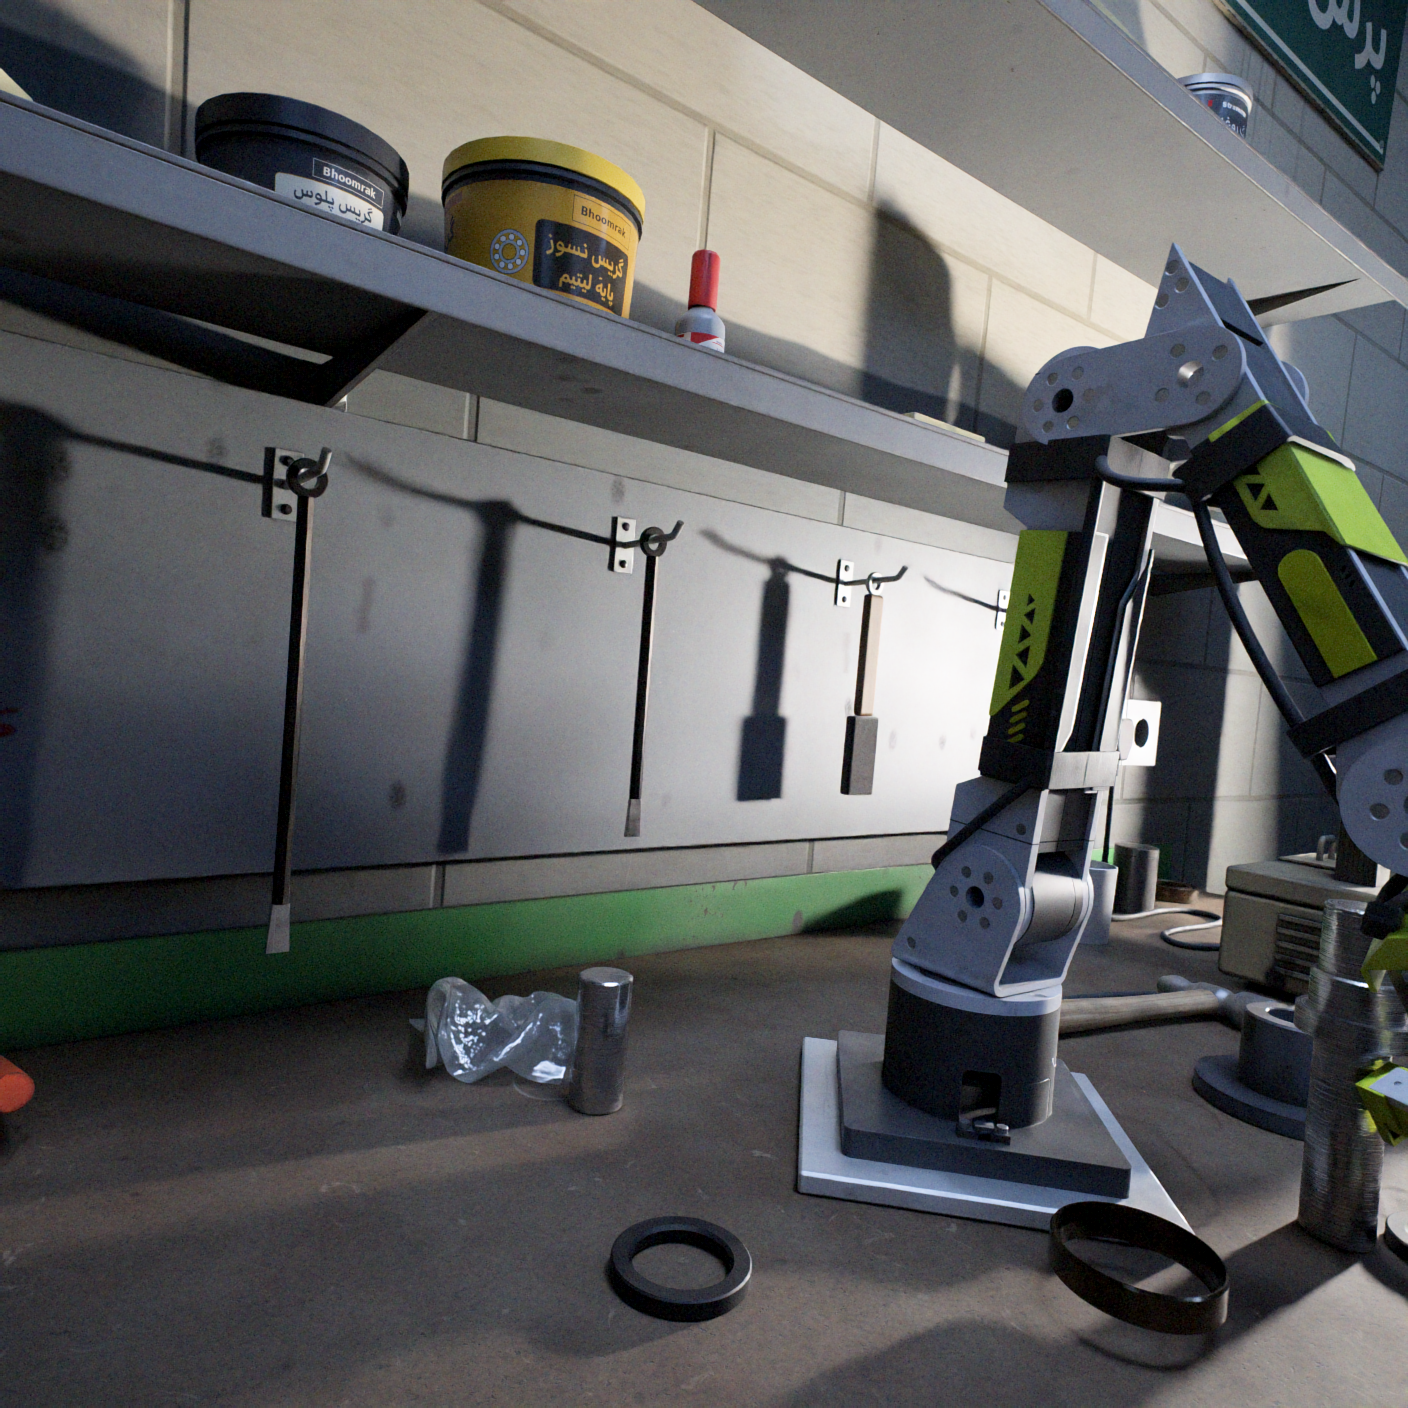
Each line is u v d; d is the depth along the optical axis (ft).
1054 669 1.648
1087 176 3.281
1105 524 1.665
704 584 2.792
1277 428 1.382
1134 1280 1.474
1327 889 2.890
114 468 1.891
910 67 2.784
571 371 2.050
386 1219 1.460
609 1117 1.832
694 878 2.992
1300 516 1.359
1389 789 1.266
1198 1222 1.657
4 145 1.199
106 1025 2.018
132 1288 1.279
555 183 1.857
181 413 1.952
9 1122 1.667
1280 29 4.714
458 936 2.479
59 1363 1.149
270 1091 1.835
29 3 1.851
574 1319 1.276
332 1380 1.146
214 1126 1.694
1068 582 1.635
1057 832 1.739
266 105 1.599
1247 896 3.056
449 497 2.302
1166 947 3.502
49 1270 1.305
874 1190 1.604
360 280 1.458
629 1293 1.311
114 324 1.961
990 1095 1.867
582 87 2.544
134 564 1.923
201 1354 1.174
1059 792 1.721
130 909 2.061
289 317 1.873
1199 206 3.426
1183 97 2.807
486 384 2.207
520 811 2.487
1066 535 1.638
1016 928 1.683
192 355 2.047
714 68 2.791
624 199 1.940
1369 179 5.551
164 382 1.931
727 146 2.841
